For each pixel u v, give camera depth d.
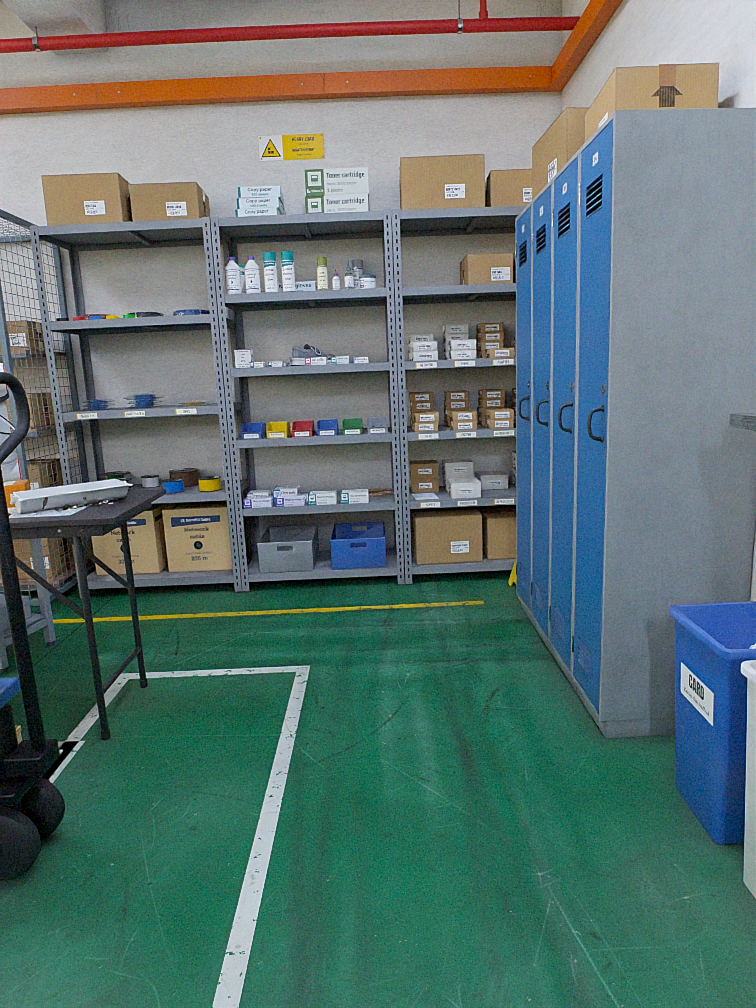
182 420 3.812
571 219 2.059
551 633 2.542
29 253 3.607
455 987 1.209
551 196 2.266
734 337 1.777
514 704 2.247
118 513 1.984
